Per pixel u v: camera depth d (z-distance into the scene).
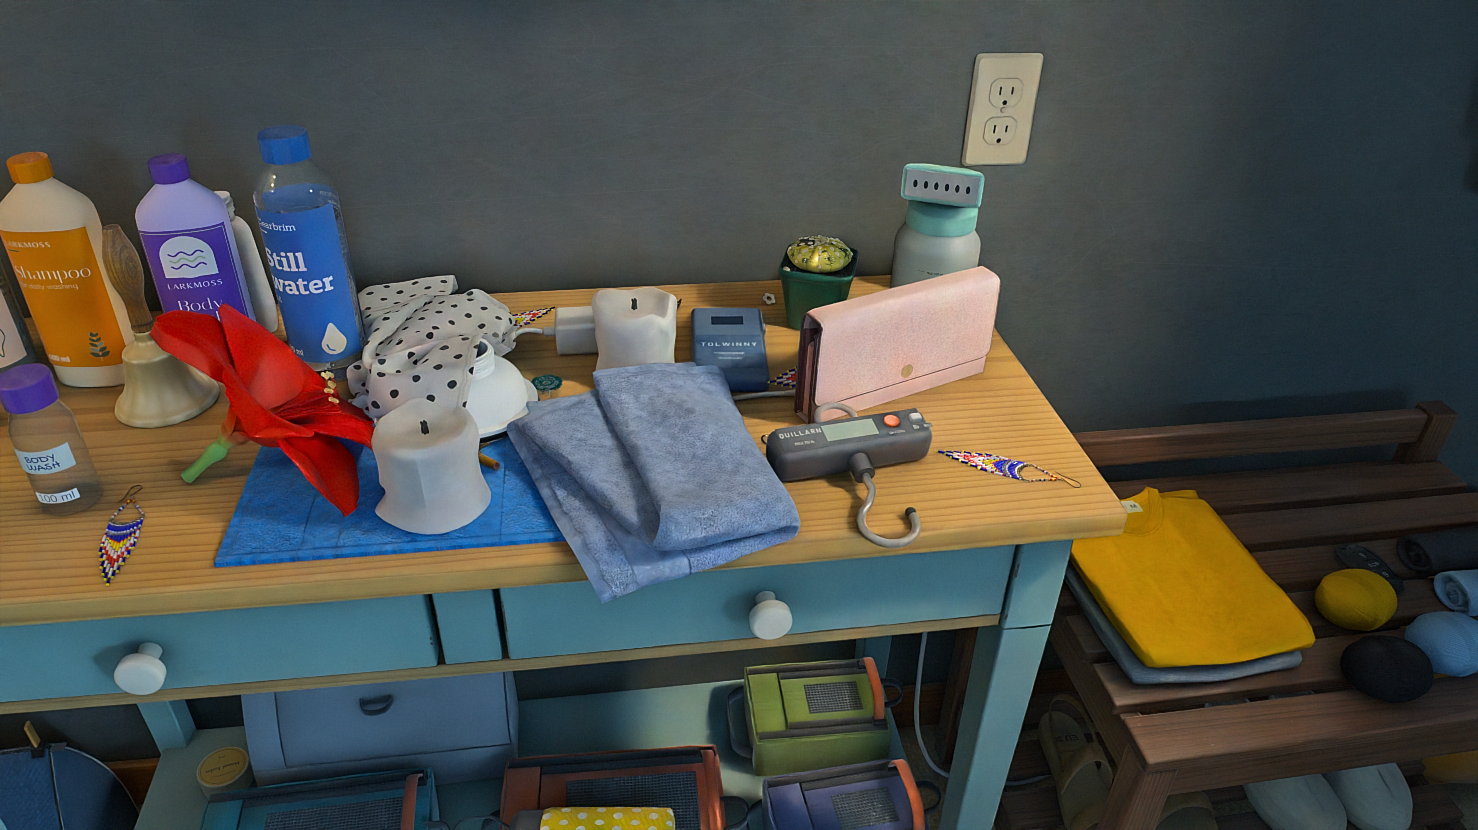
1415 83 1.089
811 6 0.954
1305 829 1.211
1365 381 1.315
